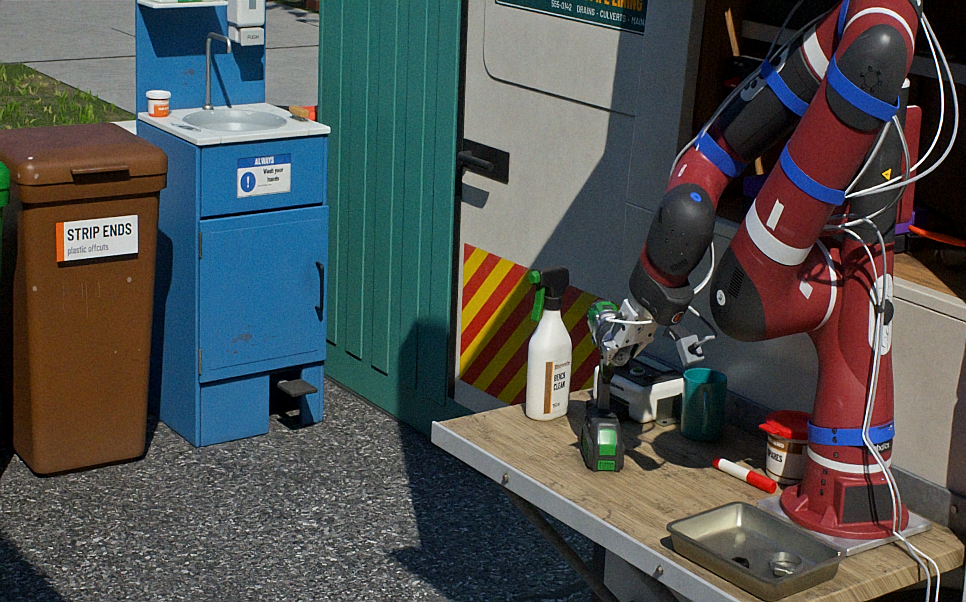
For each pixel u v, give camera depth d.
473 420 3.068
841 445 2.639
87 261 5.058
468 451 2.962
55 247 4.988
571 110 3.742
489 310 4.060
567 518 2.745
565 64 3.736
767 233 2.474
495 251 4.018
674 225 2.569
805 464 2.719
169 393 5.611
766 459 2.897
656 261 2.606
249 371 5.528
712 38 3.217
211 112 5.688
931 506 2.749
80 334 5.109
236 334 5.468
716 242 3.121
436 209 5.464
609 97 3.631
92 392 5.184
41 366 5.066
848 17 2.395
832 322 2.651
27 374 5.102
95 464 5.263
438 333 5.526
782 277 2.510
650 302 2.650
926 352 2.741
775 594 2.429
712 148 2.652
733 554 2.577
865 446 2.633
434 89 5.416
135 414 5.289
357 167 5.841
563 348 3.070
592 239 3.731
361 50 5.744
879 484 2.647
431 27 5.395
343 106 5.890
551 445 2.972
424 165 5.507
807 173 2.405
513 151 3.922
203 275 5.351
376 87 5.701
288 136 5.449
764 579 2.417
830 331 2.659
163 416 5.669
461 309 4.152
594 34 3.648
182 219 5.396
